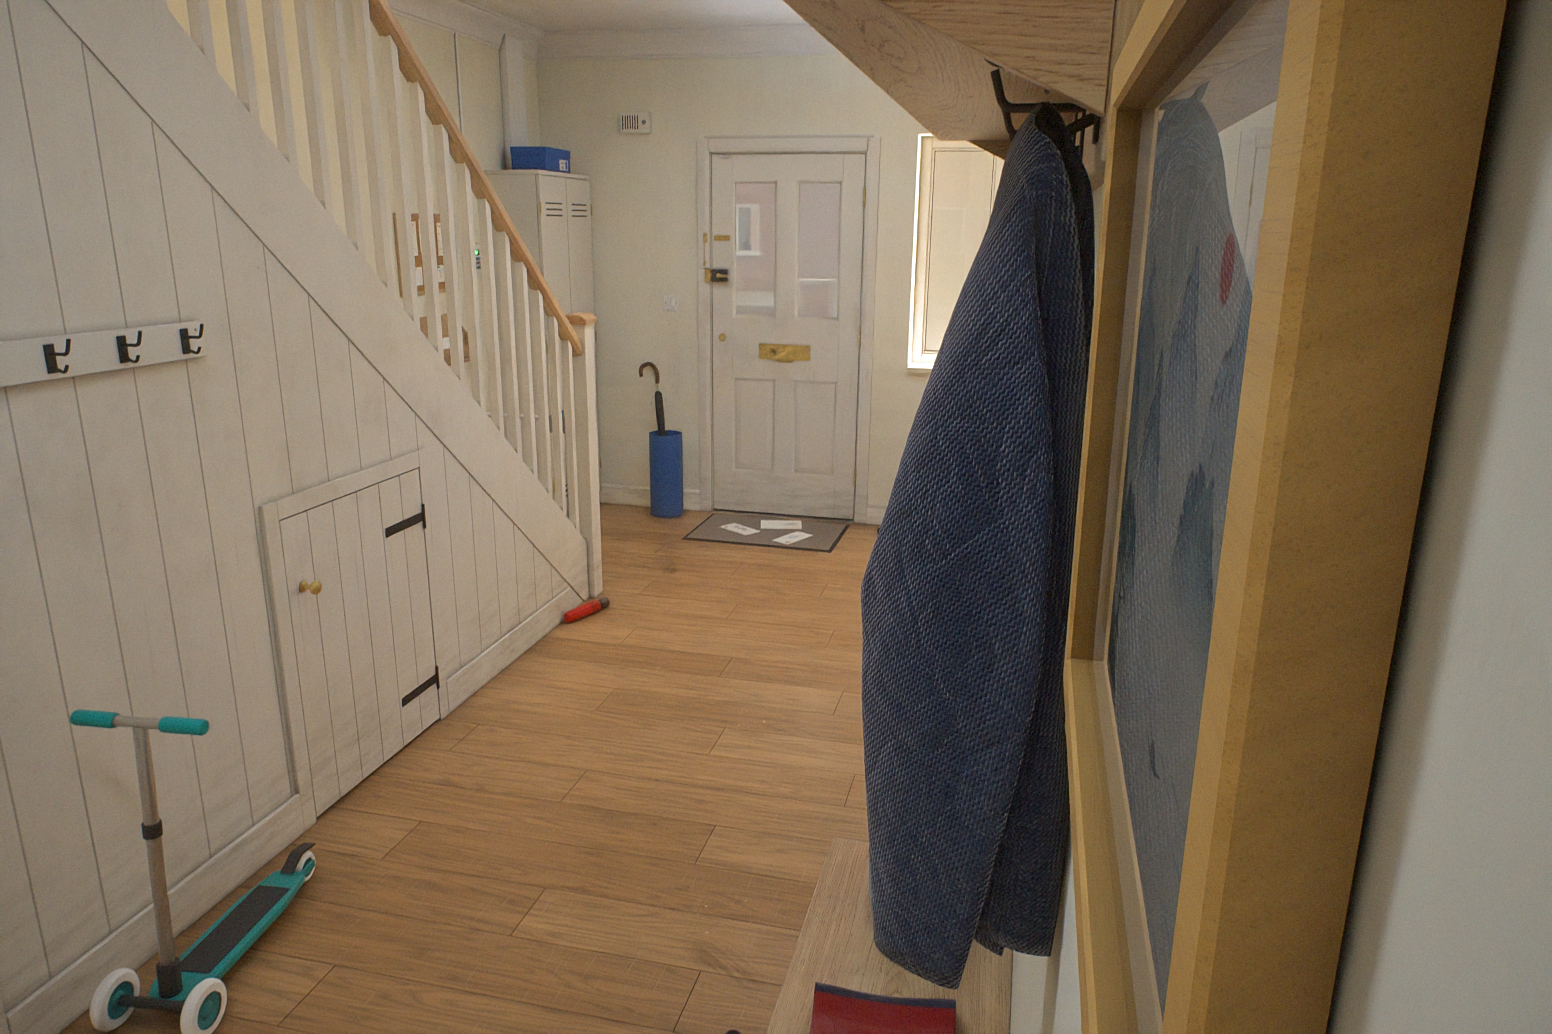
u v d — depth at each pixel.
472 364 3.558
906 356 5.574
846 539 5.561
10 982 2.021
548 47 5.555
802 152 5.421
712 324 5.795
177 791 2.396
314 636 2.812
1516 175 0.112
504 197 5.202
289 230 2.607
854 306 5.573
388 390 3.070
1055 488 0.620
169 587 2.328
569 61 5.583
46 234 1.974
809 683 3.800
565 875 2.661
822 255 5.561
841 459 5.816
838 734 3.421
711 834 2.849
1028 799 0.665
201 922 2.464
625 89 5.552
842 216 5.463
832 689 3.753
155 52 2.178
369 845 2.777
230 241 2.425
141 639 2.263
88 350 2.059
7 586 1.952
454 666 3.559
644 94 5.535
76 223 2.034
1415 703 0.128
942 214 5.512
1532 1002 0.096
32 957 2.063
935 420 0.651
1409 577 0.133
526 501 3.977
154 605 2.291
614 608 4.516
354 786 3.040
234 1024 2.153
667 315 5.830
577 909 2.530
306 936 2.421
